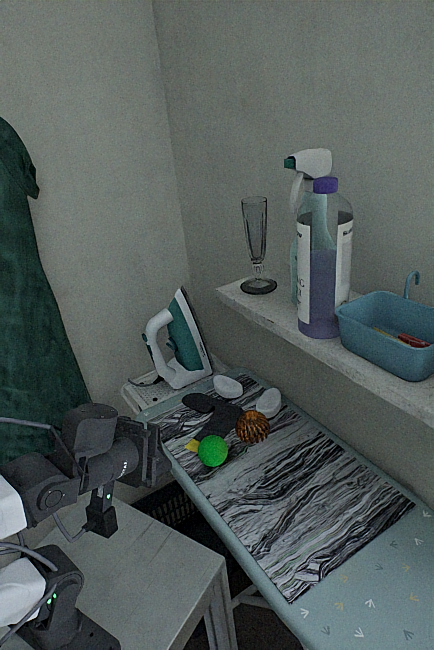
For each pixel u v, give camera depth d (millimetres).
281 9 797
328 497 890
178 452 1032
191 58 1066
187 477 971
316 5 735
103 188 1228
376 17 659
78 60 1088
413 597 723
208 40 992
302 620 709
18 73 1035
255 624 1524
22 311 1137
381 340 626
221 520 872
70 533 874
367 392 944
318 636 688
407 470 925
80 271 1279
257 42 871
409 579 747
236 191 1093
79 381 1290
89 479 635
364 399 959
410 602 717
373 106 708
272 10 814
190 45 1052
